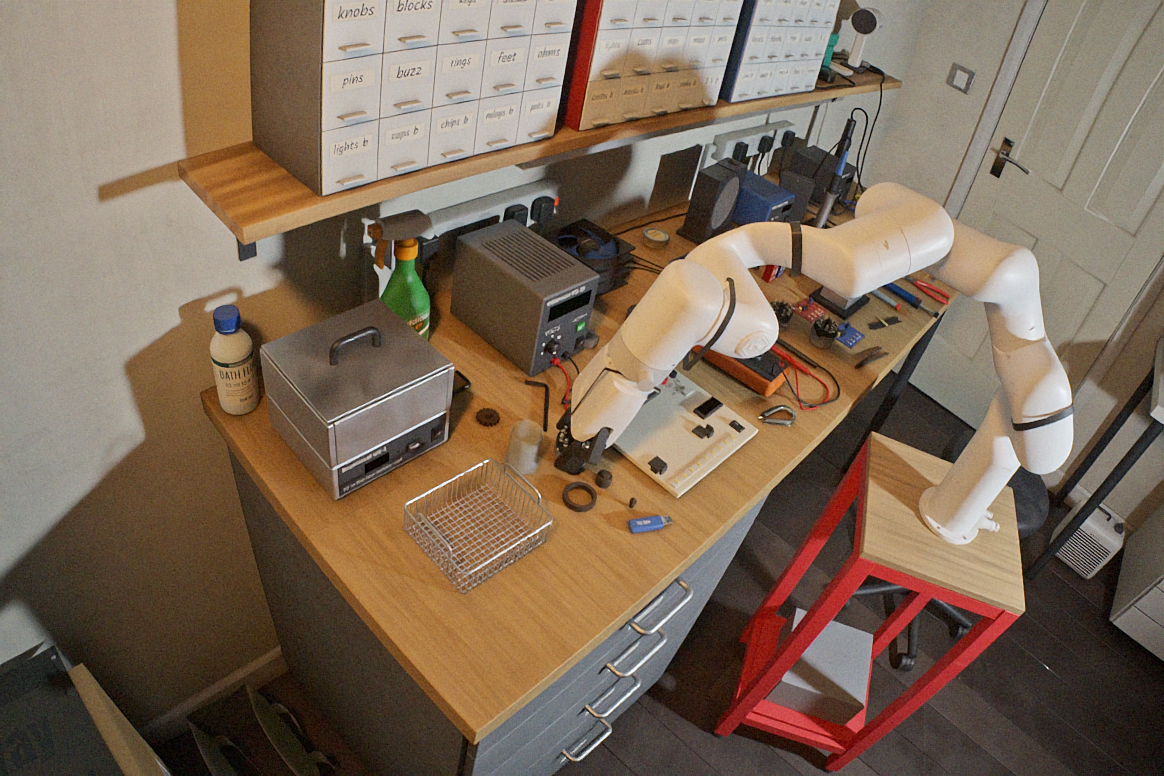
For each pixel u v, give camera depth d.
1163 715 1.649
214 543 1.125
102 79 0.603
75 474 0.839
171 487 0.988
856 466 1.291
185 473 0.996
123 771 0.815
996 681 1.707
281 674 1.491
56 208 0.642
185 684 1.270
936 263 0.847
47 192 0.625
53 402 0.761
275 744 1.234
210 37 0.666
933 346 2.584
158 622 1.118
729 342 0.757
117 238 0.721
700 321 0.726
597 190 1.345
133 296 0.778
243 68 0.718
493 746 0.803
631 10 0.848
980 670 1.734
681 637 1.356
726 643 1.738
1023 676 1.724
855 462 1.306
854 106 2.033
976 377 2.487
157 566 1.049
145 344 0.828
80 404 0.795
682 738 1.527
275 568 1.077
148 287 0.788
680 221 1.522
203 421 0.970
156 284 0.795
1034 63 1.876
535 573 0.811
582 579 0.814
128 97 0.637
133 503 0.946
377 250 0.924
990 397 2.468
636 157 1.372
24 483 0.780
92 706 0.872
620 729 1.528
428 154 0.765
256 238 0.655
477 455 0.933
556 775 1.424
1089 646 1.821
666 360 0.767
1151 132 1.695
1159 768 1.522
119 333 0.789
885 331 1.334
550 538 0.852
